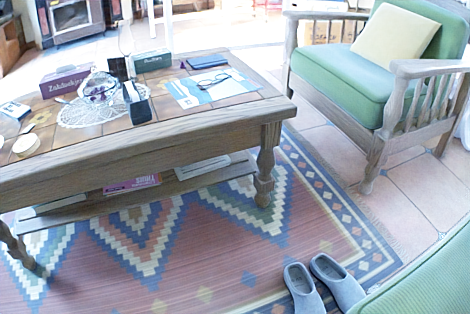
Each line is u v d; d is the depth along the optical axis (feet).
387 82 3.461
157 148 2.355
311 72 4.099
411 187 3.917
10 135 2.386
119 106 2.714
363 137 3.544
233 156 3.679
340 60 4.009
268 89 2.947
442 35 3.239
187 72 3.317
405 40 3.441
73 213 2.895
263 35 9.625
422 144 4.782
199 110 2.616
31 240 3.085
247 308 2.635
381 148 3.229
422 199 3.712
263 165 3.178
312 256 3.101
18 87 7.192
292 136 4.873
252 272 2.967
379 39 3.786
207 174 3.425
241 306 2.653
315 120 5.305
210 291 2.785
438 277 1.339
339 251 3.132
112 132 2.365
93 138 2.312
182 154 2.703
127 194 3.156
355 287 2.549
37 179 2.014
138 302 2.633
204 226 3.451
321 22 8.101
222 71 3.282
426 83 3.729
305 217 3.547
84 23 9.758
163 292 2.750
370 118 3.258
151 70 3.373
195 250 3.182
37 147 2.204
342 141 4.807
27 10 9.838
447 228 3.247
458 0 13.627
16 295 2.419
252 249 3.199
